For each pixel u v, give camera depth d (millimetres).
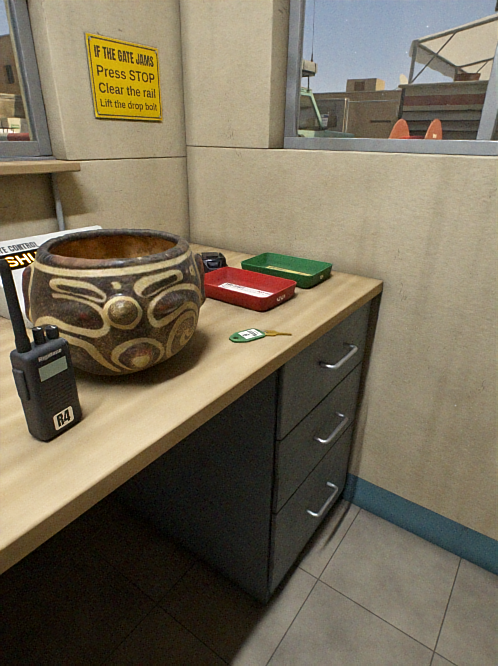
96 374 617
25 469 440
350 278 1061
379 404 1186
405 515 1263
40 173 901
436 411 1094
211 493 1033
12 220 924
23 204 934
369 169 986
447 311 992
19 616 1033
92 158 1039
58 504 400
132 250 710
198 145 1245
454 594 1101
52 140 997
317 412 965
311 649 977
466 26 6011
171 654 963
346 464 1297
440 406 1082
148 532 1258
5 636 992
